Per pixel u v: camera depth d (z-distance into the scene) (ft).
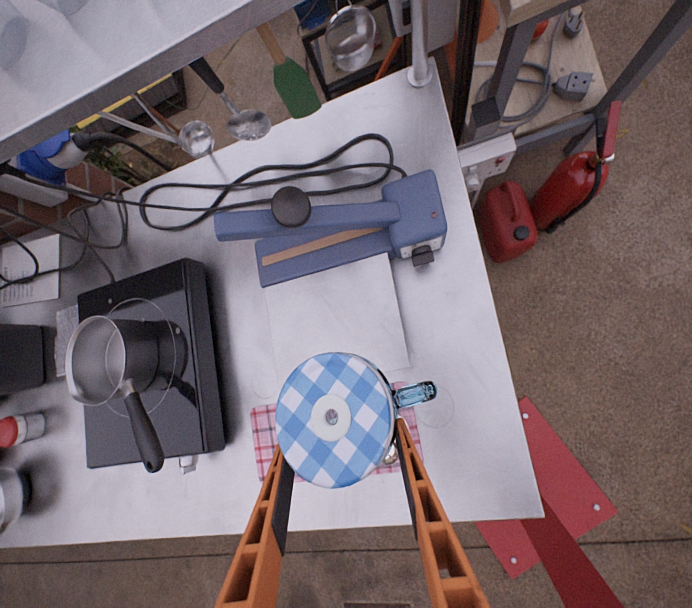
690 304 3.616
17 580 6.336
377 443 0.389
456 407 1.554
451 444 1.546
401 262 1.693
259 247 1.722
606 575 3.635
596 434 3.769
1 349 2.202
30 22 0.976
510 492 1.455
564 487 3.783
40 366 2.398
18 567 6.357
